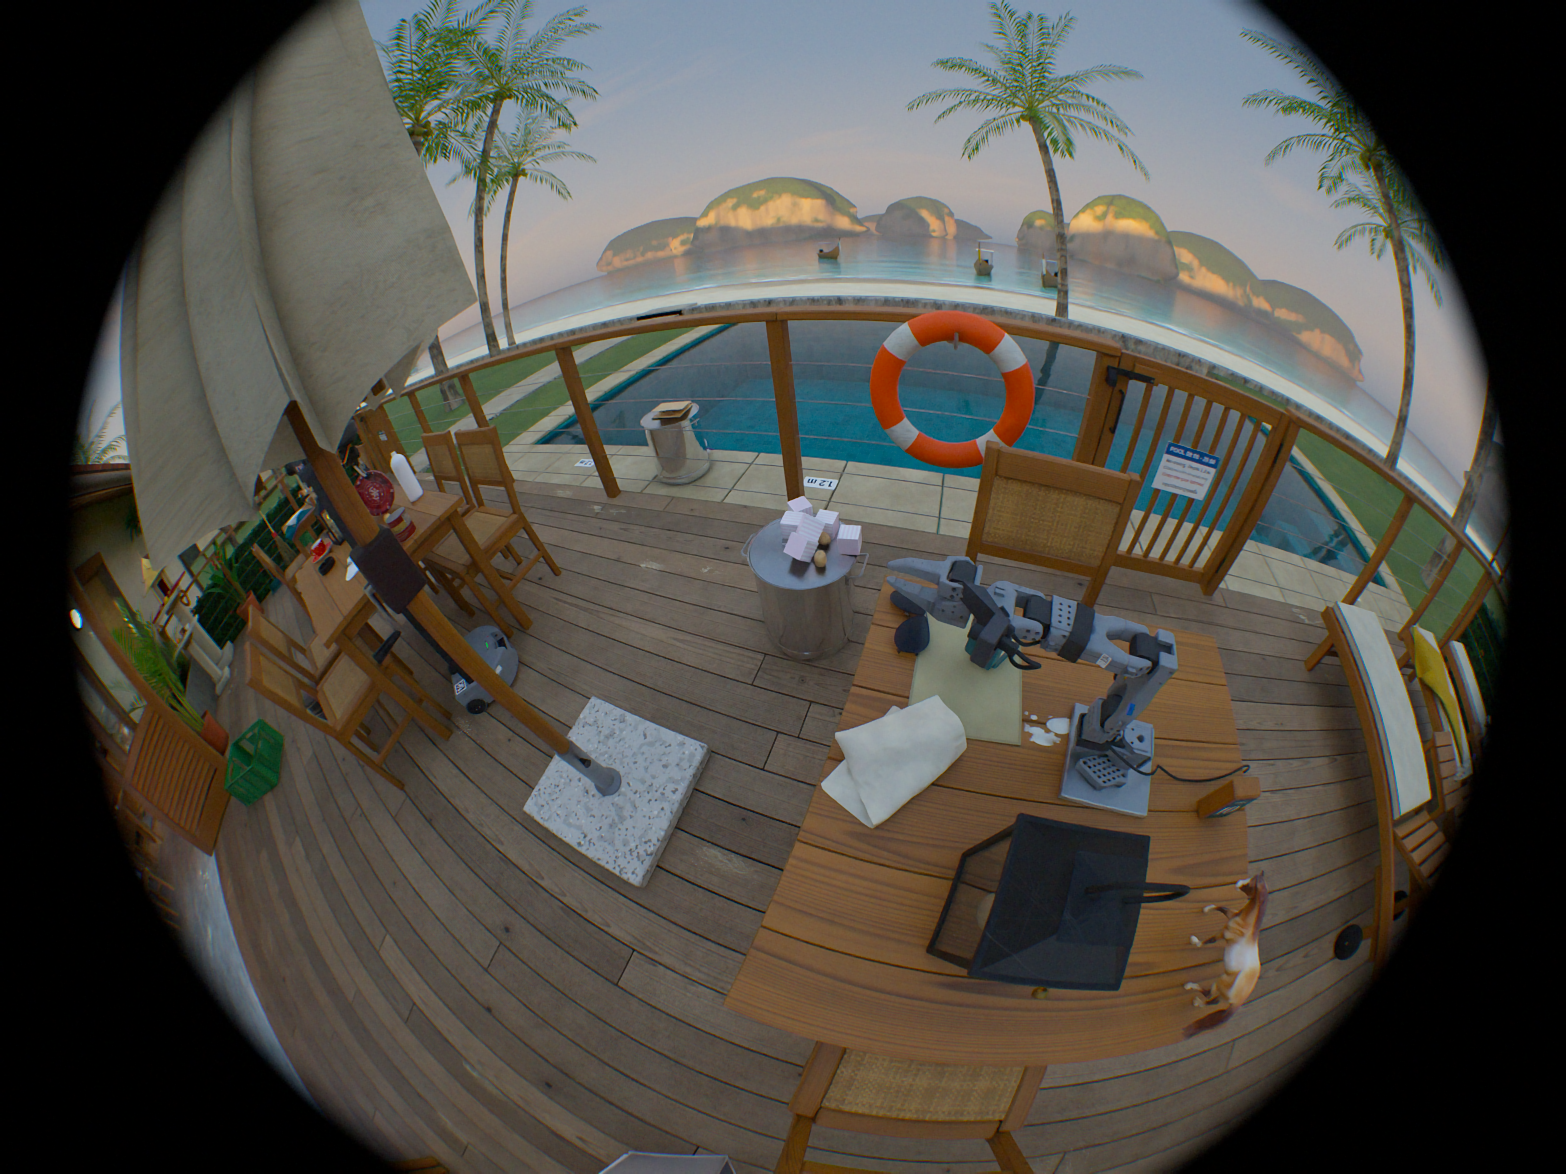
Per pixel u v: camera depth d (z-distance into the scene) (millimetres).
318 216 147
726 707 1419
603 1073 456
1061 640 347
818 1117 252
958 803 465
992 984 275
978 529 1000
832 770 527
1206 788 360
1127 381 1097
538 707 1448
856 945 348
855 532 1305
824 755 1255
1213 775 368
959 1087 261
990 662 570
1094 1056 141
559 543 2249
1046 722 524
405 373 390
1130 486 763
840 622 1430
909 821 459
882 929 359
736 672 1525
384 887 760
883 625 703
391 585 481
